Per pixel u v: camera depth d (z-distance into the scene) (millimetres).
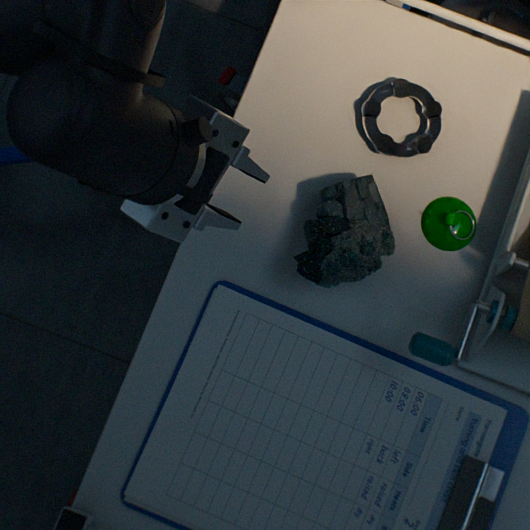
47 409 2003
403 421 1206
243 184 1260
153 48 873
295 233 1251
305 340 1219
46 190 2096
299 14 1313
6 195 2089
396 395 1211
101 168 855
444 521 1180
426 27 1321
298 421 1198
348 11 1318
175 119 909
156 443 1183
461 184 1278
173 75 2167
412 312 1240
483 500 1186
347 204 1216
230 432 1191
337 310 1234
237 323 1219
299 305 1232
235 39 2194
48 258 2067
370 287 1243
